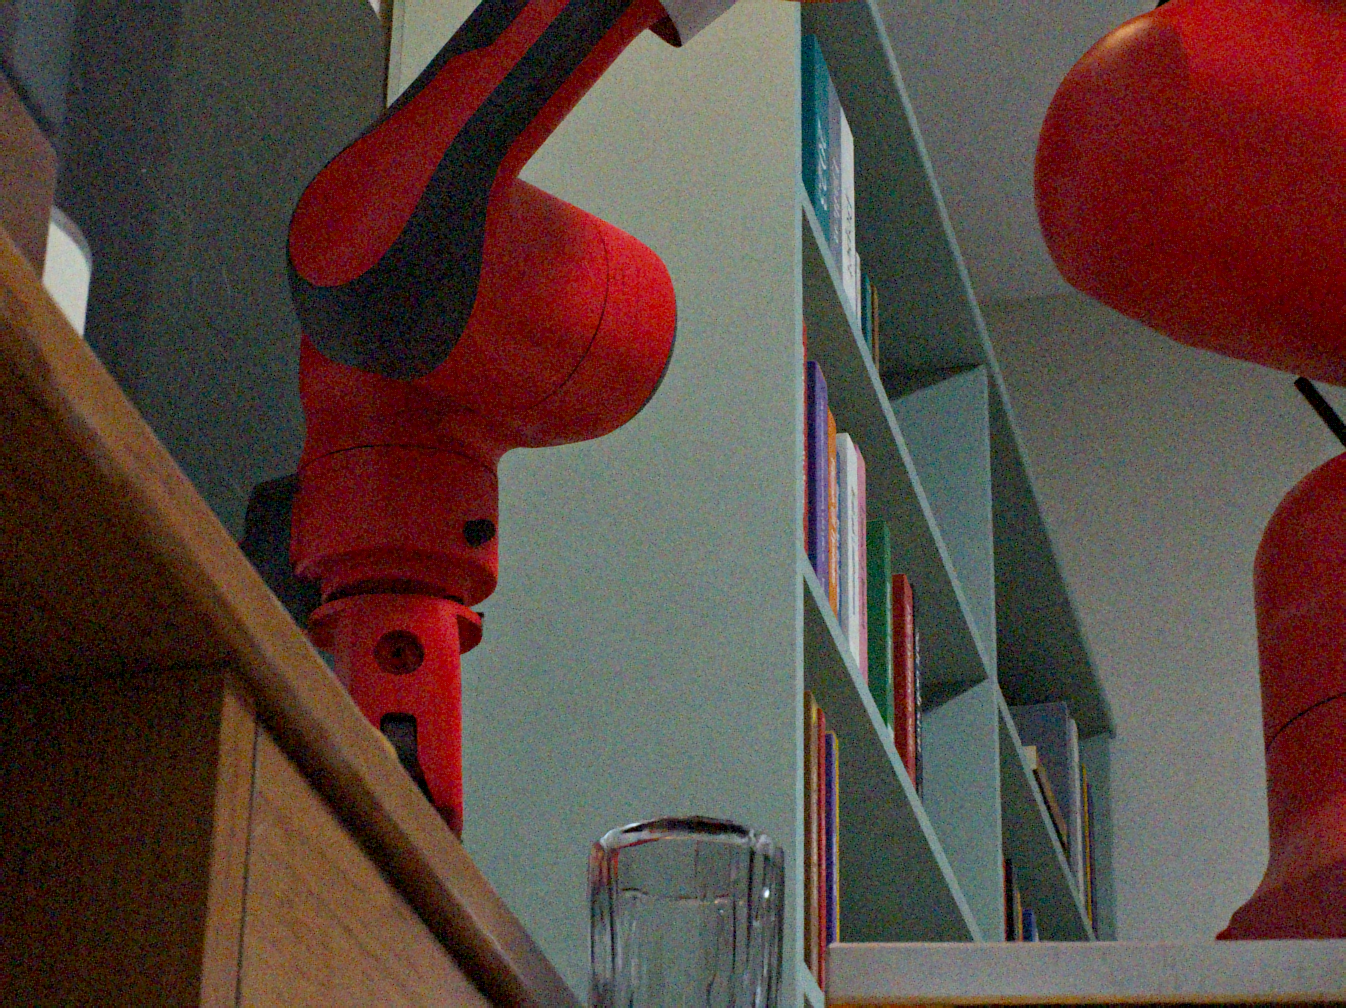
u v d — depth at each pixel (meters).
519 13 1.425
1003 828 3.400
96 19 1.841
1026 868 3.483
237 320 2.009
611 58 1.422
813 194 2.698
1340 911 0.963
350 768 0.870
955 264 3.126
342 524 1.505
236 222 2.024
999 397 3.323
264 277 2.062
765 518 2.317
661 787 2.244
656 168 2.473
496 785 2.275
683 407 2.374
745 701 2.258
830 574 2.536
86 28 1.826
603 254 1.482
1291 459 4.092
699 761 2.246
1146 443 4.151
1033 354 4.248
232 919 0.799
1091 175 1.128
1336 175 1.119
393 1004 0.905
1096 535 4.111
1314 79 1.127
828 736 2.438
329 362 1.538
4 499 0.750
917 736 2.787
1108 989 0.859
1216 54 1.123
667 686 2.277
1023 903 3.561
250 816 0.821
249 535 1.545
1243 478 4.097
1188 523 4.088
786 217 2.425
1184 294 1.133
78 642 0.808
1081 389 4.208
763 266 2.411
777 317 2.388
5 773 0.816
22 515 0.756
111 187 1.839
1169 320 1.149
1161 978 0.860
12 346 0.697
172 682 0.816
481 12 1.441
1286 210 1.116
